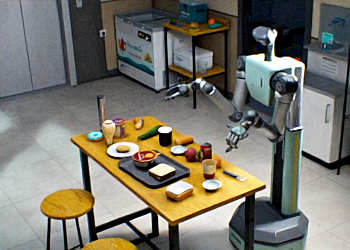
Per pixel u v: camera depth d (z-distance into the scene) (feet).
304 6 30.361
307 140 16.892
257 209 13.265
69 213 10.932
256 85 11.643
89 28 23.742
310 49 16.840
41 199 15.614
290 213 12.891
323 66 16.831
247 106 21.386
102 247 9.900
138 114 21.001
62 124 20.365
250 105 21.469
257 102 21.728
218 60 22.055
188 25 21.136
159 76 22.494
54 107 21.915
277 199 13.055
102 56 24.523
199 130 19.510
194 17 20.985
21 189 16.156
